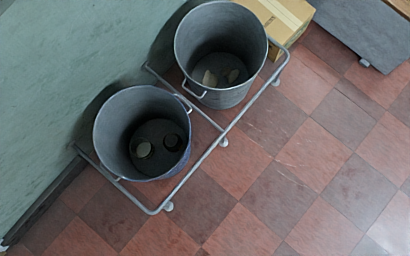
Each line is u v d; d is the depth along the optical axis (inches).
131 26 47.48
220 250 63.09
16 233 60.29
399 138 66.02
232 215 64.05
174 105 54.69
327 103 67.27
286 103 67.37
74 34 39.09
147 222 64.04
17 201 55.25
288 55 58.75
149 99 56.21
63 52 39.66
